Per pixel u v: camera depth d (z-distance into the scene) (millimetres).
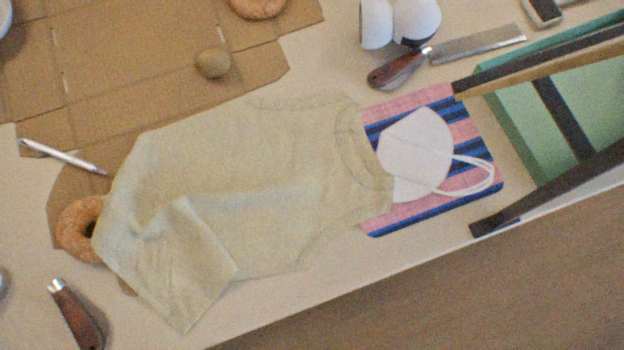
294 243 583
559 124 394
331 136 629
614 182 614
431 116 635
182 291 562
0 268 559
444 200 603
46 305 560
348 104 647
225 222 589
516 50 644
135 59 668
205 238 567
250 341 1299
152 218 568
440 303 1334
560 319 1322
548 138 631
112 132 631
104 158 619
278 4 678
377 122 639
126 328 552
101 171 603
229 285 569
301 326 1312
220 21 691
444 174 609
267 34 683
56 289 550
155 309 556
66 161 610
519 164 622
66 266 575
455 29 691
